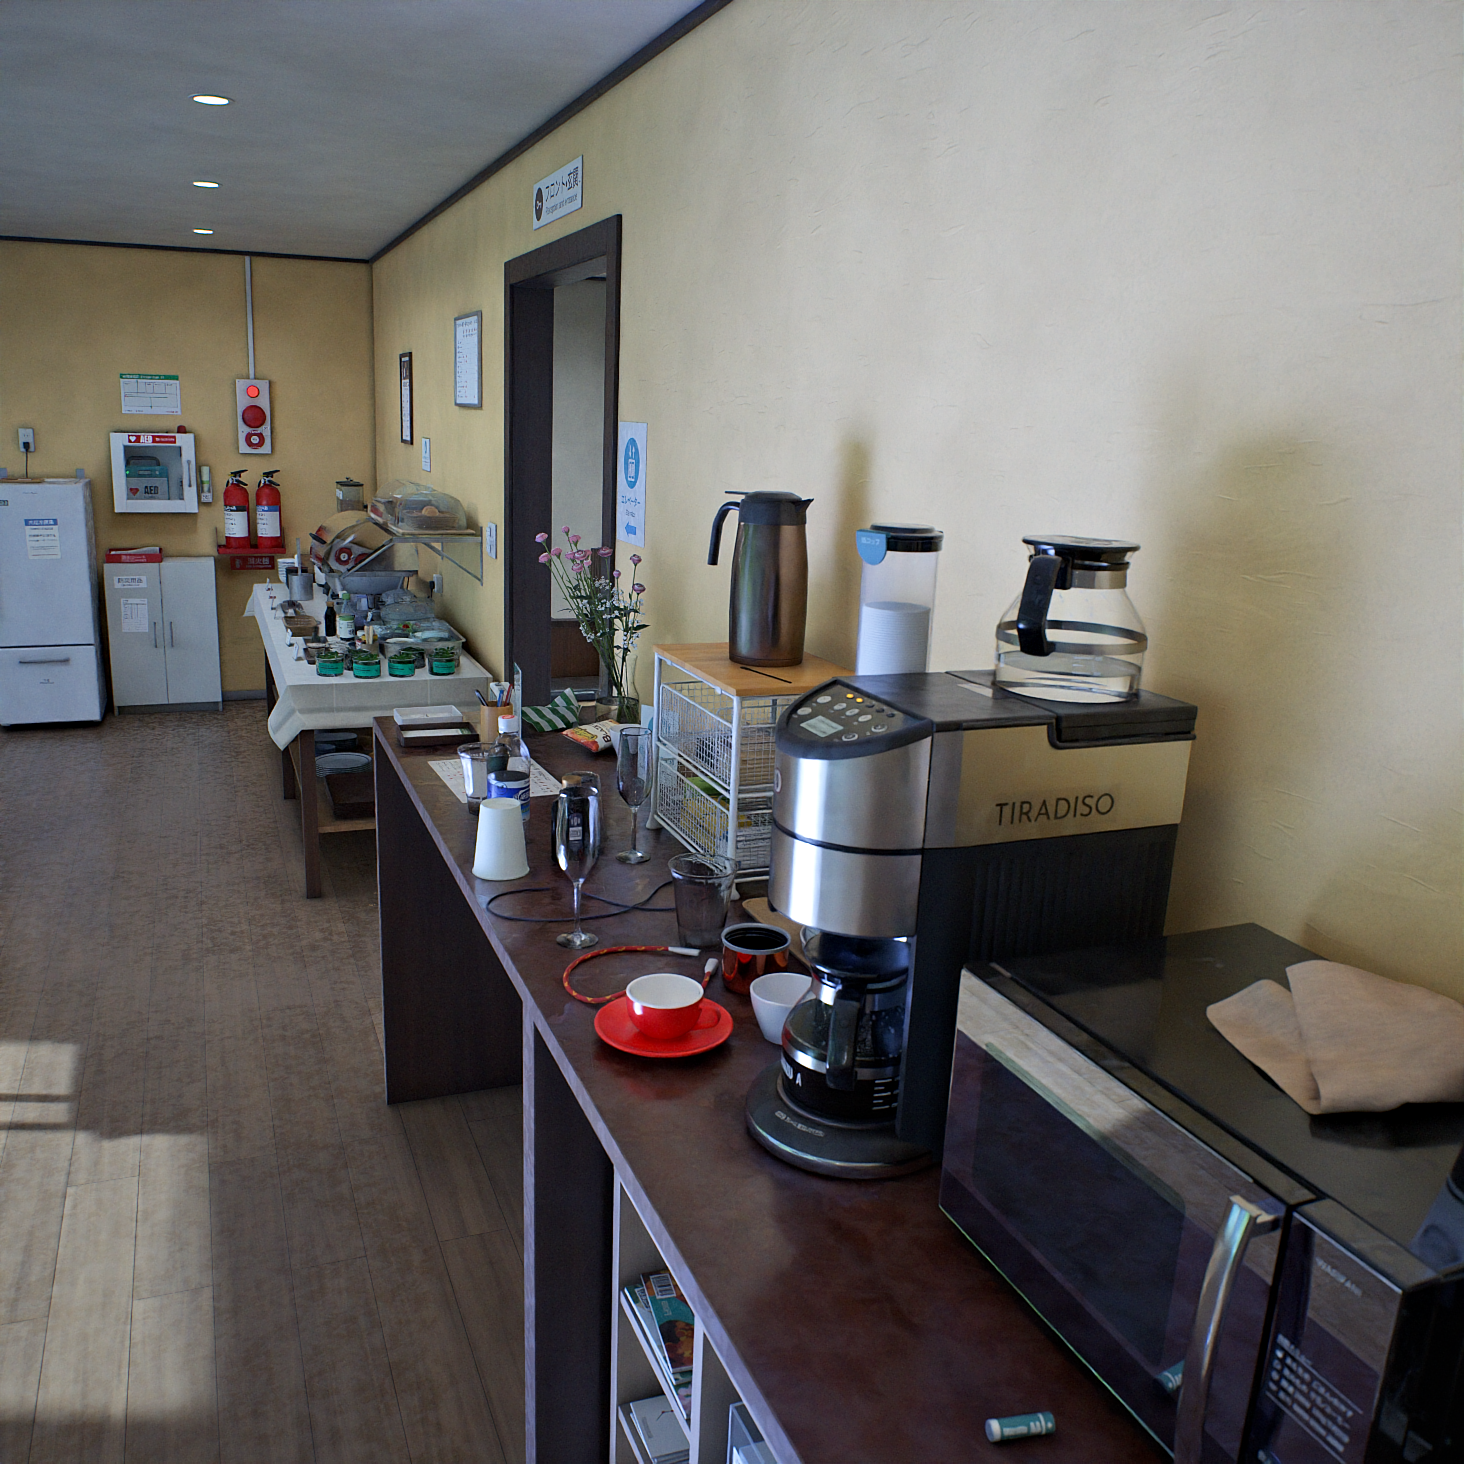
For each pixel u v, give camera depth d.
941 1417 0.928
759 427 2.351
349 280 7.053
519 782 2.073
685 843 2.097
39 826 5.085
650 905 1.890
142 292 6.675
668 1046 1.452
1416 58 1.052
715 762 1.959
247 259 6.818
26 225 5.946
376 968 3.943
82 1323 2.360
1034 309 1.567
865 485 1.992
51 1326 2.347
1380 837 1.141
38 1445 2.071
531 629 4.340
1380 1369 0.702
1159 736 1.221
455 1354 2.337
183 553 7.070
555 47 2.772
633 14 2.519
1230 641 1.299
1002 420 1.644
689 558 2.726
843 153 1.992
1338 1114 0.866
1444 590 1.066
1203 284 1.301
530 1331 1.716
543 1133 1.622
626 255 2.997
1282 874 1.252
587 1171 1.661
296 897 4.477
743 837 1.966
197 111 3.488
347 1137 3.023
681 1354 1.525
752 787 1.911
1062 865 1.216
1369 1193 0.774
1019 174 1.577
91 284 6.574
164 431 6.882
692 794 2.182
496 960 3.190
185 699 6.981
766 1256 1.105
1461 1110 0.876
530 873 1.999
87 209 5.393
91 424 6.736
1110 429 1.451
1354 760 1.163
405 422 6.206
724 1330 1.012
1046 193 1.530
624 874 2.012
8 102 3.412
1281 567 1.230
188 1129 3.022
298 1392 2.224
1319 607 1.190
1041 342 1.558
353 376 7.185
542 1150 1.628
